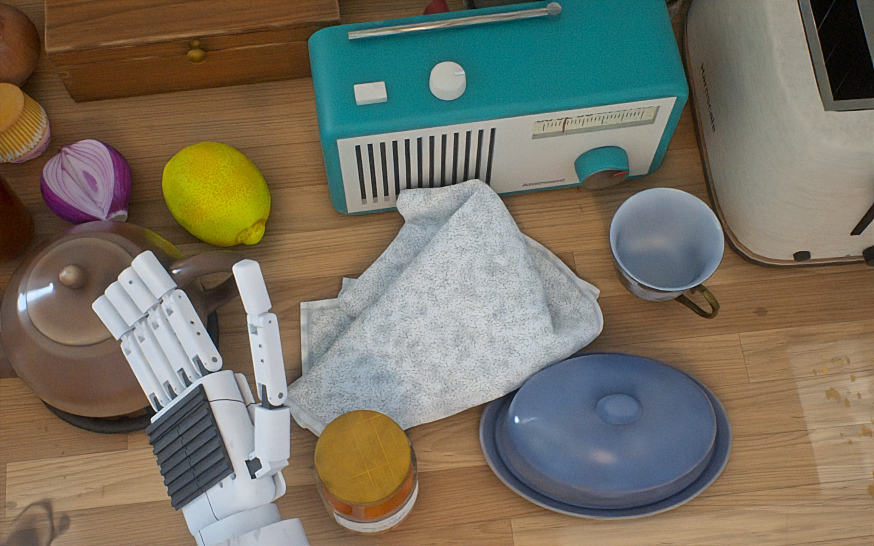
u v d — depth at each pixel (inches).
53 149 38.57
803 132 30.57
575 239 37.33
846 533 33.74
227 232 35.35
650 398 32.58
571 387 32.77
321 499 34.10
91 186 36.09
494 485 34.27
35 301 31.18
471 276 33.82
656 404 32.52
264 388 26.08
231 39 36.87
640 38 33.13
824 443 34.76
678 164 38.38
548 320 33.93
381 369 34.04
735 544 33.61
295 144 38.65
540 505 33.54
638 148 35.65
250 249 37.18
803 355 35.83
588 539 33.66
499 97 32.37
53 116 39.05
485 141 33.76
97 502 34.06
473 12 33.46
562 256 37.10
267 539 26.36
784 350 35.89
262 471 26.32
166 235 37.37
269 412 25.87
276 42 37.34
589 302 35.55
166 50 36.97
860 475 34.39
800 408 35.18
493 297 33.77
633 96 32.60
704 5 36.70
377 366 34.07
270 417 25.88
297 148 38.59
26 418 35.03
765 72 31.75
